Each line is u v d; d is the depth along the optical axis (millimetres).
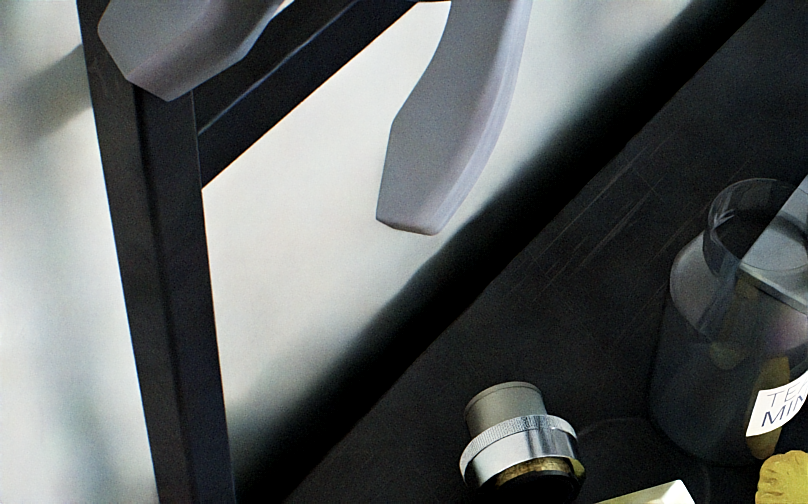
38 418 752
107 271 739
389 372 1070
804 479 971
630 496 909
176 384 700
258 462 975
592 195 1065
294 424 990
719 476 972
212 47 520
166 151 602
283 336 919
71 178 681
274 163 814
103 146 605
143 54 488
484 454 897
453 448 956
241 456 951
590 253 1041
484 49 488
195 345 694
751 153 1103
